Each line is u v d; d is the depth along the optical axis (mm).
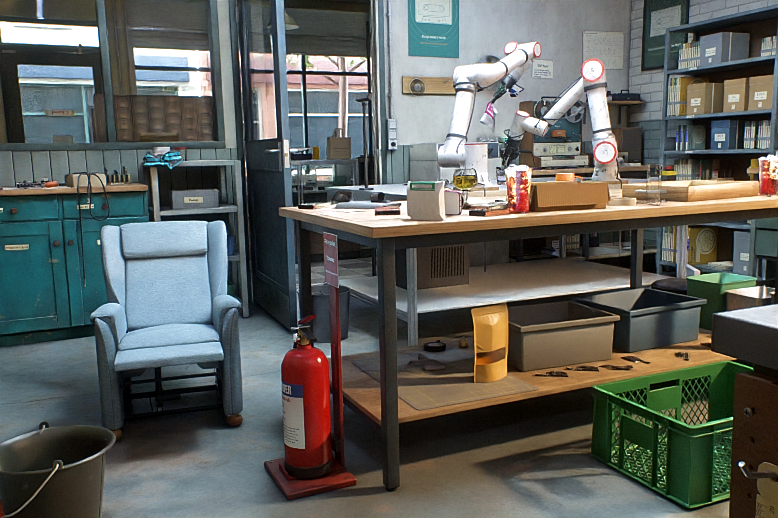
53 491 1856
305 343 2201
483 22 5472
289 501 2118
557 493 2132
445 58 5378
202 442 2570
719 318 647
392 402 2121
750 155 5115
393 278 2070
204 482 2256
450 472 2283
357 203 2606
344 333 3922
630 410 2189
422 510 2047
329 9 9159
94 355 3742
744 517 638
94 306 4087
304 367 2157
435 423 2694
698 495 2036
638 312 2786
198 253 3236
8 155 4274
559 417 2729
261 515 2041
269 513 2051
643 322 2825
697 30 5311
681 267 4190
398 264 4154
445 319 4351
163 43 8317
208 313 3097
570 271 4576
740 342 630
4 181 4282
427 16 5269
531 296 3827
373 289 4123
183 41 8398
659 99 5834
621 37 6023
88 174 4037
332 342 2271
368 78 5666
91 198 3978
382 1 5103
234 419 2695
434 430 2627
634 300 3197
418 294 3948
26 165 4319
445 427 2653
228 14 4689
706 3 5364
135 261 3172
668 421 2051
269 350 3752
